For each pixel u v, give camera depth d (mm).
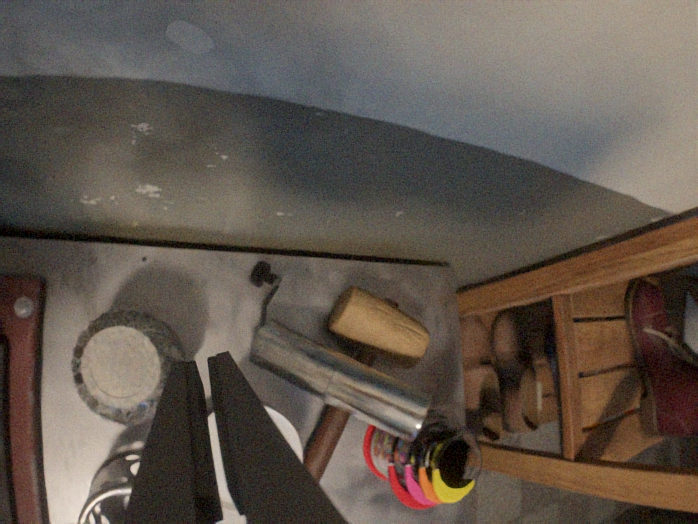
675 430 492
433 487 324
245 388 65
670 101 180
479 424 749
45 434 283
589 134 224
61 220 317
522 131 225
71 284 328
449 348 491
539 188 308
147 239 391
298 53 158
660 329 541
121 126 194
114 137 203
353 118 211
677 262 359
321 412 405
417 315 483
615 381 536
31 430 265
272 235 403
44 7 105
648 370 554
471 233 422
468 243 460
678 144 225
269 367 354
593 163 262
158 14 125
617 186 301
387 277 478
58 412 295
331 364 344
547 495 1475
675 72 156
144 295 358
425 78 178
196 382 68
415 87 185
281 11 134
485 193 318
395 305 426
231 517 337
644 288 572
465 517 441
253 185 286
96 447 302
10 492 232
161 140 214
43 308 311
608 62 158
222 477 291
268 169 264
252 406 61
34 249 318
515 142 238
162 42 140
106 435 310
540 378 941
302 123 213
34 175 229
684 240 351
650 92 175
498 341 879
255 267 389
